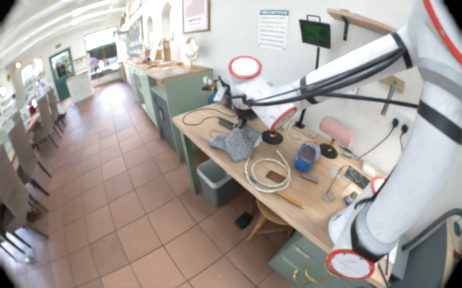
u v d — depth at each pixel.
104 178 1.405
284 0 0.608
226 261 0.914
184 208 1.247
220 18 1.007
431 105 0.064
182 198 1.325
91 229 0.924
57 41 2.595
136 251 0.888
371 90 0.517
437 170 0.061
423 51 0.051
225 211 1.246
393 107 0.449
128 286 0.649
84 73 3.052
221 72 1.294
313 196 0.501
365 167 0.601
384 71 0.172
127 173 1.500
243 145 0.642
